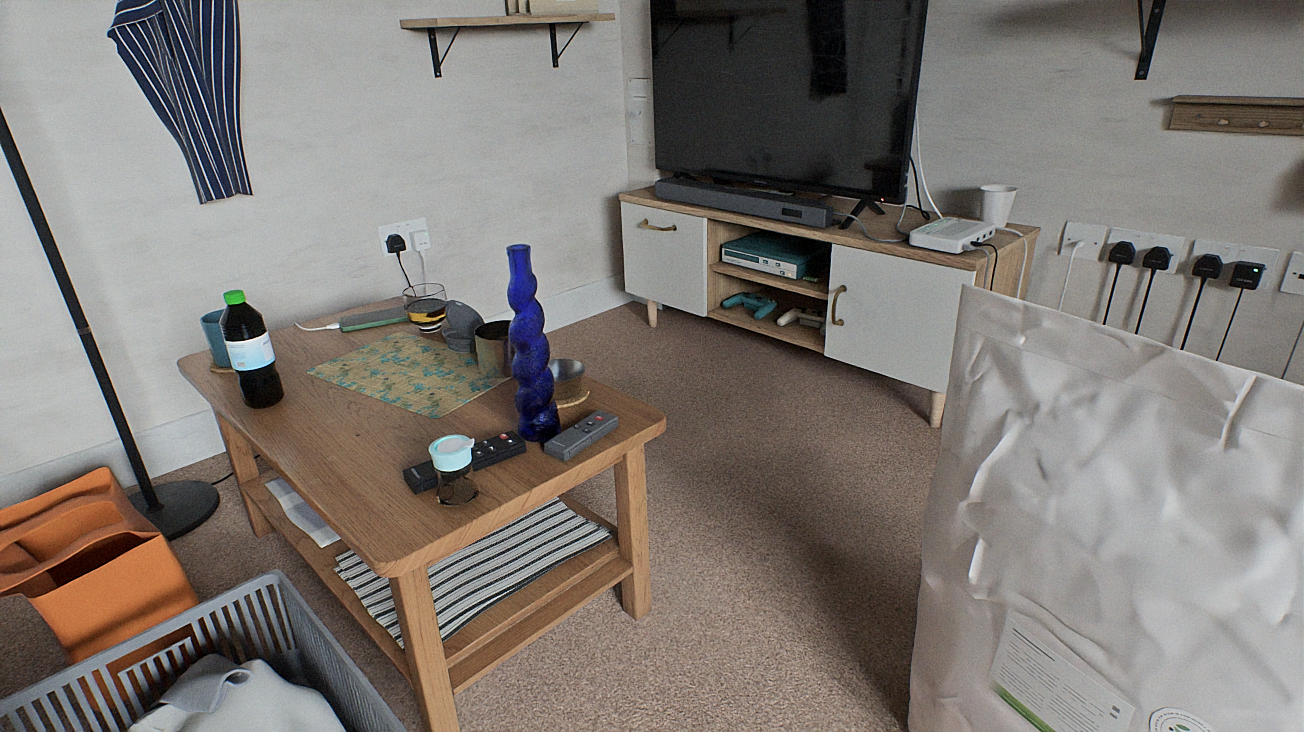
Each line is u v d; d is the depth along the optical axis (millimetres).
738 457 1821
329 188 1952
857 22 1820
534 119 2339
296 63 1815
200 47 1617
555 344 2504
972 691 941
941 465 989
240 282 1864
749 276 2170
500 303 2444
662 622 1333
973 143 1969
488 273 2378
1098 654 789
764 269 2159
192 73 1601
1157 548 734
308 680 1233
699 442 1892
